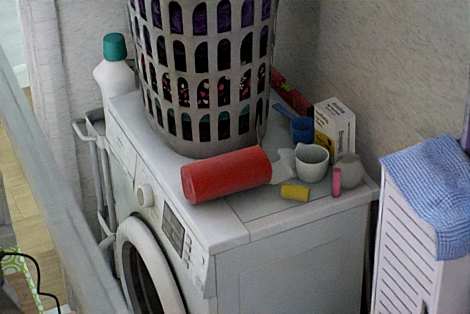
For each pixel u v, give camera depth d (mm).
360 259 2201
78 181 2711
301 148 2141
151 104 2227
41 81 2504
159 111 2197
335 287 2215
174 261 2212
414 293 1715
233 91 2093
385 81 2056
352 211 2104
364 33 2079
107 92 2468
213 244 1976
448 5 1770
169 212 2140
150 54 2172
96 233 2857
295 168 2133
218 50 2017
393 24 1962
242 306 2110
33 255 3229
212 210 2059
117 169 2466
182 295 2268
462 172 1648
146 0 1990
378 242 1786
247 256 2036
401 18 1929
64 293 3085
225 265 2022
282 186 2066
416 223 1646
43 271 3167
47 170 1309
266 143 2244
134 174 2310
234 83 2081
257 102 2249
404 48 1950
